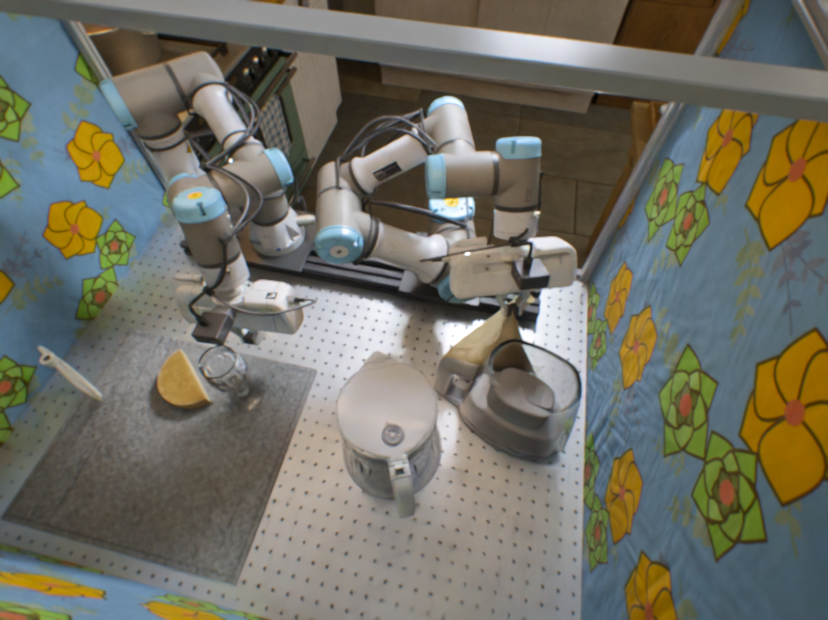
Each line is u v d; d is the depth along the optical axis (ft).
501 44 1.023
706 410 1.552
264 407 2.917
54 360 2.571
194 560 2.441
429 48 1.014
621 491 2.123
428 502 2.627
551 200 7.986
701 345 1.665
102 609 1.525
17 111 2.496
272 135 5.745
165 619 1.635
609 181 8.275
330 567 2.442
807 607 1.007
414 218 7.710
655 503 1.780
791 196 1.327
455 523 2.568
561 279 2.320
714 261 1.688
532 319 3.278
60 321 3.010
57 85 2.688
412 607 2.380
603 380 2.688
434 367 3.101
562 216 7.774
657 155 2.500
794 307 1.227
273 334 3.230
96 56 2.837
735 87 0.941
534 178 2.046
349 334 3.237
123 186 3.311
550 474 2.721
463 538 2.526
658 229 2.291
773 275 1.339
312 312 3.335
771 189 1.428
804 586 1.025
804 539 1.050
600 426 2.585
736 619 1.218
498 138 8.925
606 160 8.597
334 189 2.357
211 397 2.950
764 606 1.130
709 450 1.489
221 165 5.145
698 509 1.487
